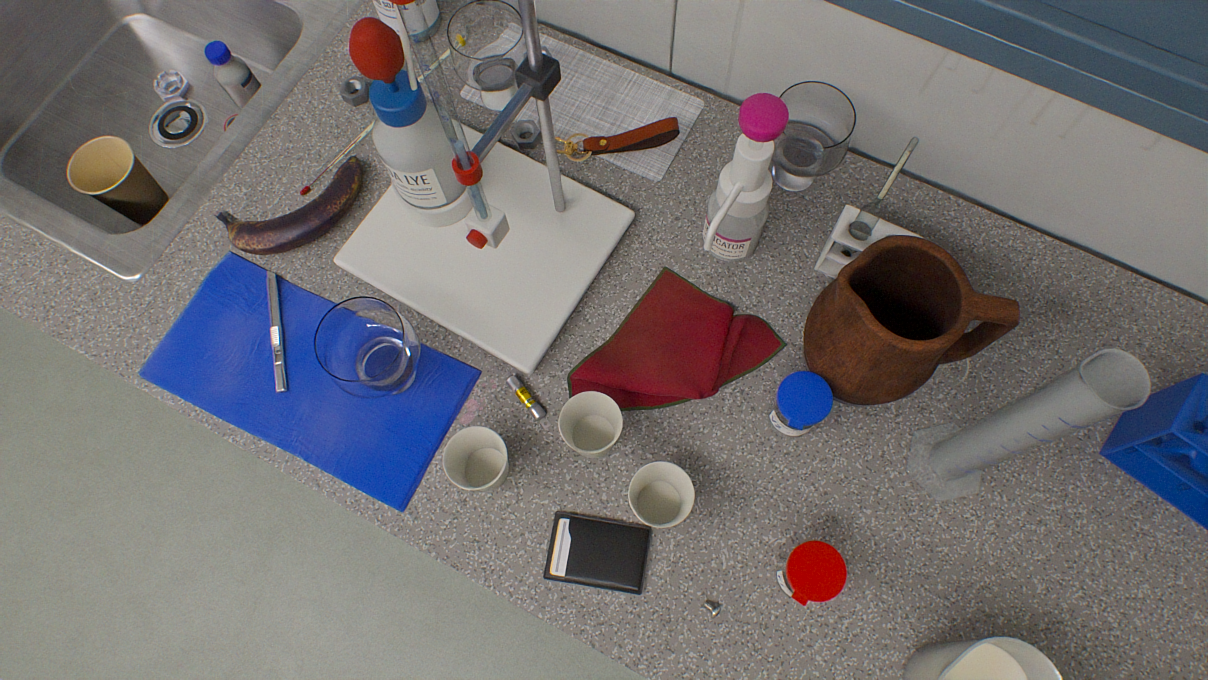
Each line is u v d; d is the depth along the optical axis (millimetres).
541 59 597
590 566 710
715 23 864
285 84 909
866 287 741
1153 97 635
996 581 708
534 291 791
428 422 764
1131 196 787
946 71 765
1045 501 732
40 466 1679
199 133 1093
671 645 693
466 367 784
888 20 662
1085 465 744
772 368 782
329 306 810
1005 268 818
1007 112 773
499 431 763
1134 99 610
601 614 703
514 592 711
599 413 758
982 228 835
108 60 1144
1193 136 612
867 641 692
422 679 1521
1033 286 810
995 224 836
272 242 809
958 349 699
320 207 816
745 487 741
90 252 835
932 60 762
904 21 655
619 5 914
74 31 1113
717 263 824
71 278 829
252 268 827
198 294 815
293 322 804
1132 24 614
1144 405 724
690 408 769
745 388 775
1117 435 734
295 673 1527
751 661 687
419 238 814
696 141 877
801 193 852
